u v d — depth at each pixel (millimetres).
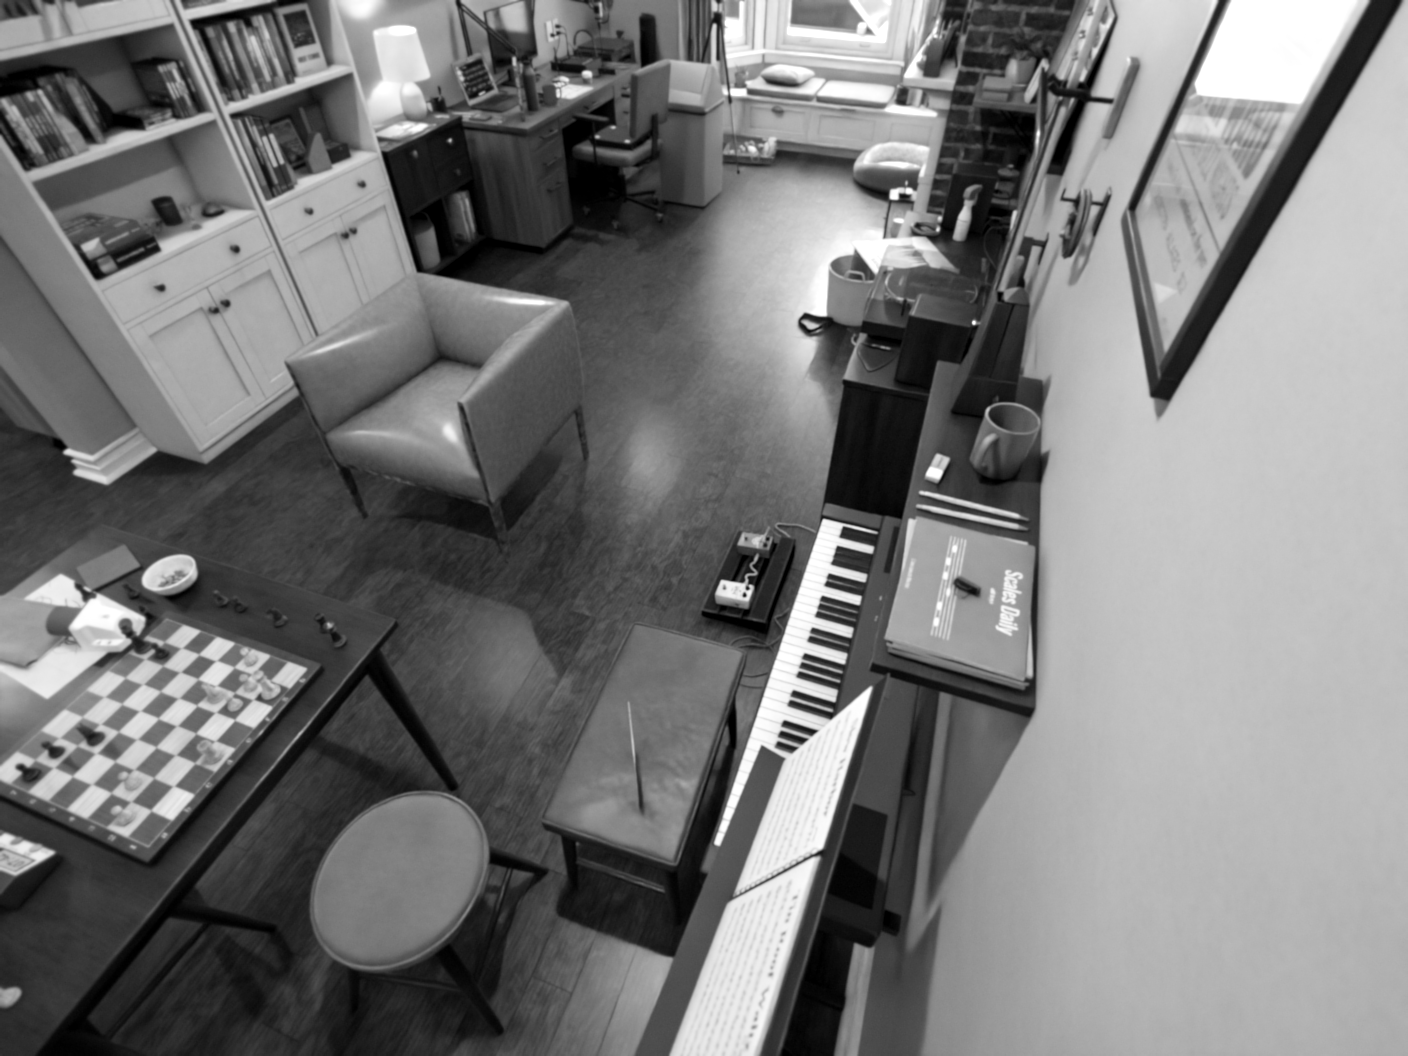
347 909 1351
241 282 2913
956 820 1113
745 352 3659
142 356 2611
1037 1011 609
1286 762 371
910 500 1096
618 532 2719
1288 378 467
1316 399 428
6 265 2425
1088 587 764
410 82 3693
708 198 5039
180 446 2947
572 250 4513
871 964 1593
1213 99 738
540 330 2387
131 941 1057
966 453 1180
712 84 4570
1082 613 762
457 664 2285
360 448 2425
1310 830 341
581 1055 1563
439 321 2616
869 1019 1440
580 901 1786
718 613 2391
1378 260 403
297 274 3157
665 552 2647
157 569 1527
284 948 1706
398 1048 1568
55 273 2418
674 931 1740
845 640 1472
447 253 4128
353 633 1454
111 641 1411
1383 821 300
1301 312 472
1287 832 356
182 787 1199
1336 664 352
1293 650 389
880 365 2145
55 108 2252
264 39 2788
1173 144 843
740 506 2830
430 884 1383
